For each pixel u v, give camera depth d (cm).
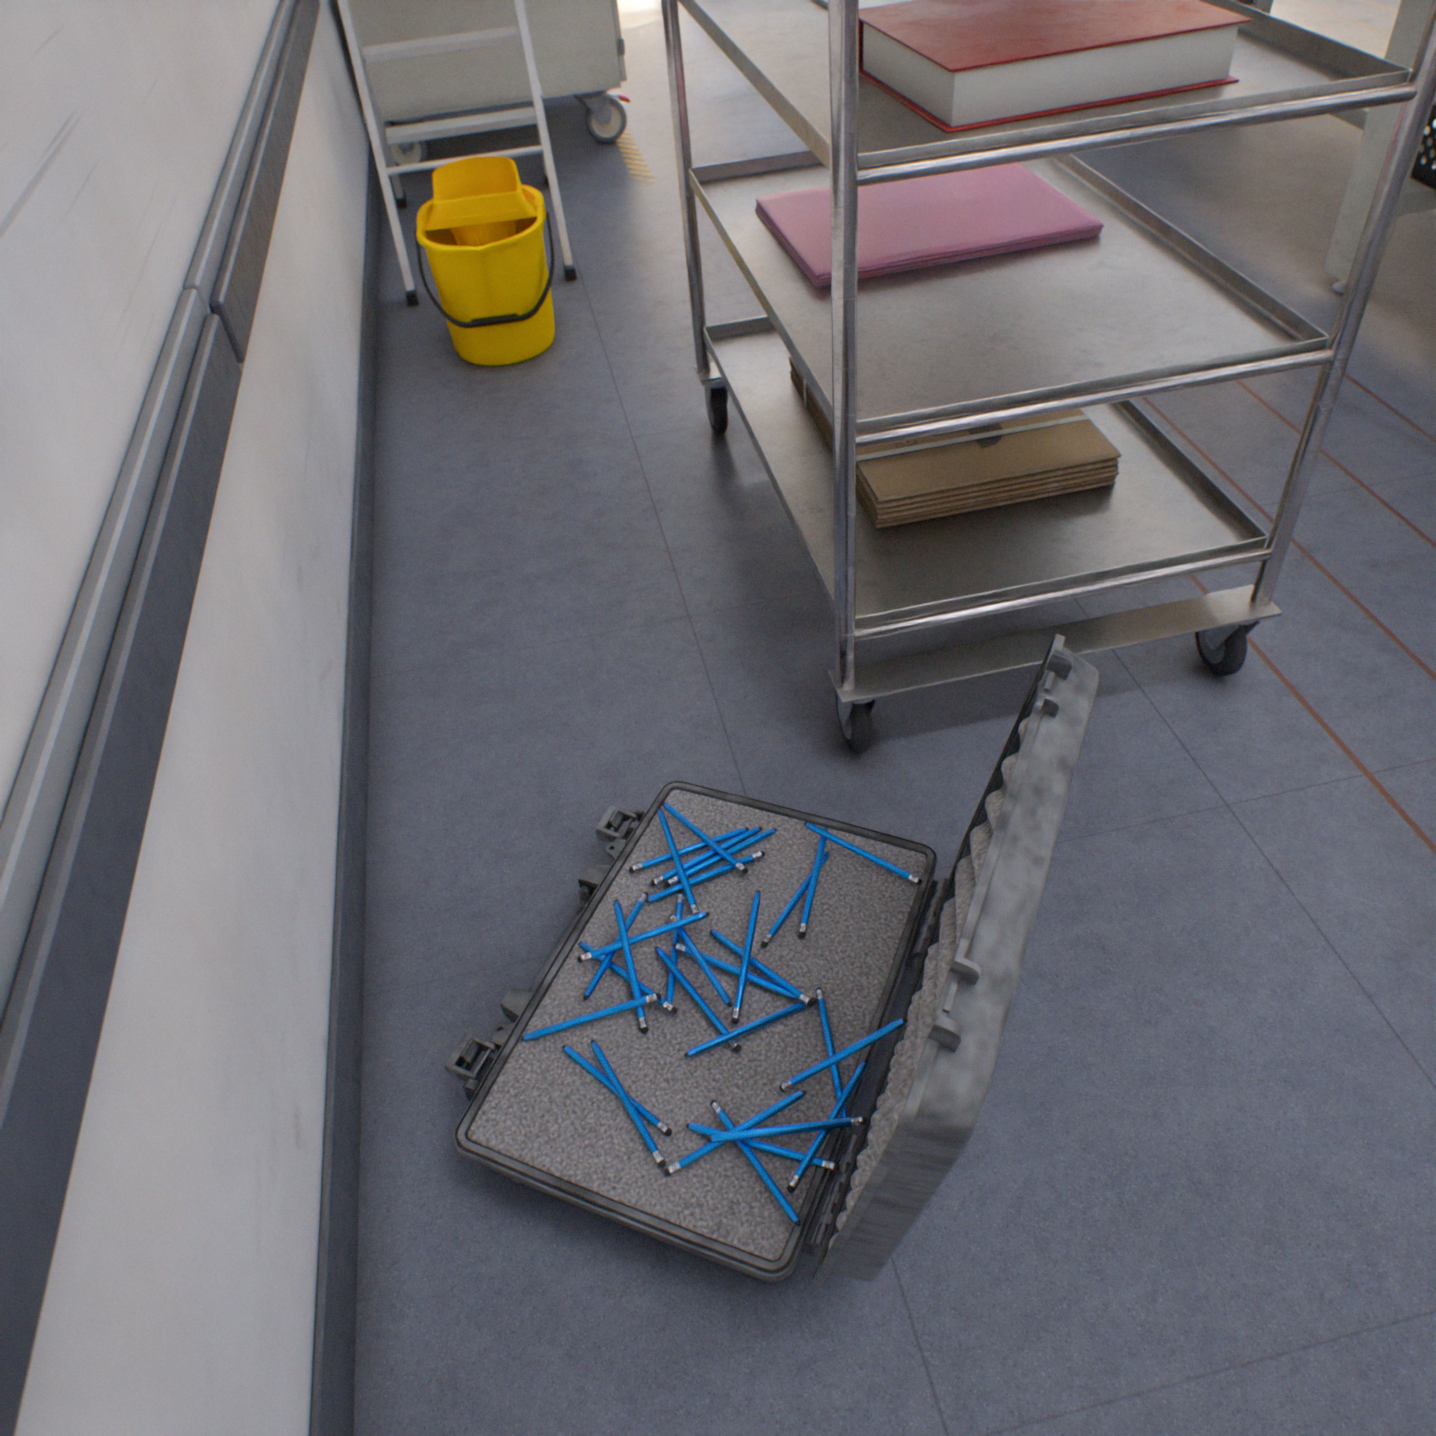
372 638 175.7
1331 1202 103.6
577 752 153.9
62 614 74.8
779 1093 107.8
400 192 313.0
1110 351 128.6
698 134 344.0
